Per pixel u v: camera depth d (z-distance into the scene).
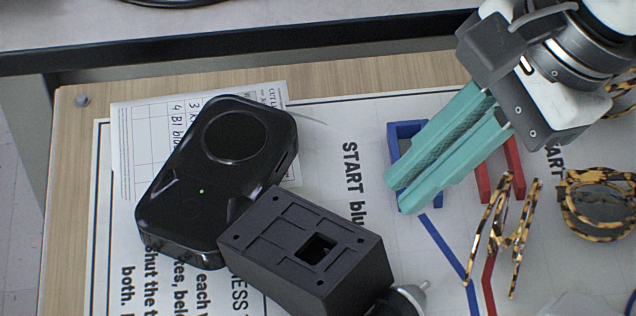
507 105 0.616
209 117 0.850
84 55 0.987
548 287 0.776
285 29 0.985
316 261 0.758
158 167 0.857
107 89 0.910
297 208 0.776
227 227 0.788
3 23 1.000
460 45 0.542
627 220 0.779
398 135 0.860
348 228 0.749
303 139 0.868
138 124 0.883
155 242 0.798
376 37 1.001
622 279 0.777
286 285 0.735
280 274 0.735
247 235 0.767
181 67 1.157
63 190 0.847
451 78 0.902
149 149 0.868
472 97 0.645
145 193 0.811
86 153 0.869
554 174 0.837
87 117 0.892
